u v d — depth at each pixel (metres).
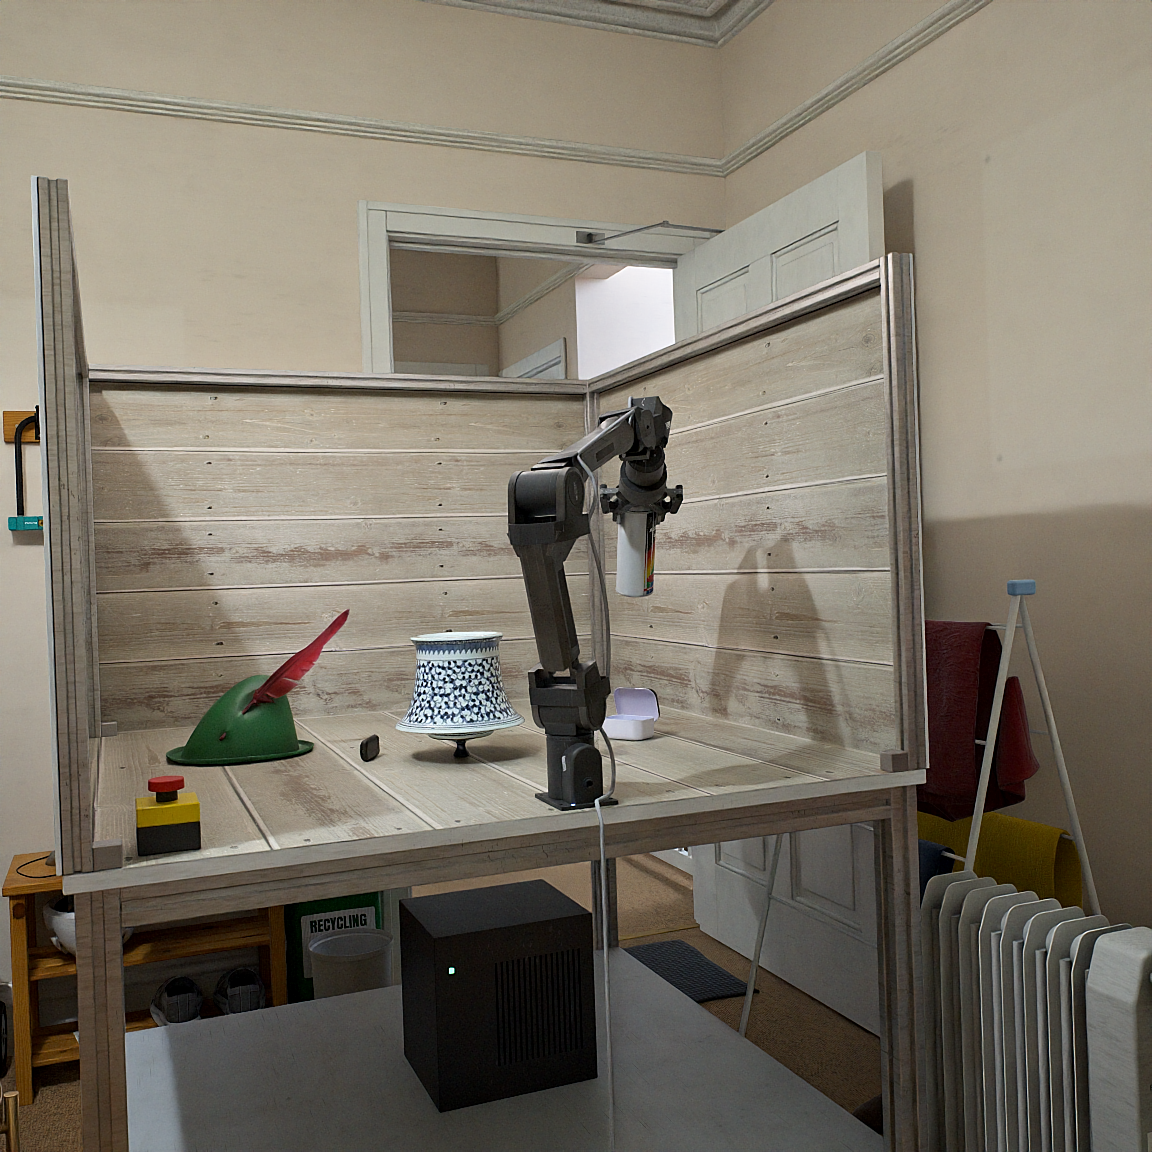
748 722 2.082
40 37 2.767
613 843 1.457
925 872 1.982
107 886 1.216
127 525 2.294
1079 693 2.267
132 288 2.841
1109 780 2.205
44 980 2.745
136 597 2.299
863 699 1.760
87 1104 1.215
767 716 2.021
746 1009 2.369
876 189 2.566
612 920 2.632
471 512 2.569
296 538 2.421
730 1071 1.973
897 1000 1.620
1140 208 2.096
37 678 2.752
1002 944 1.607
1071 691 2.286
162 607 2.318
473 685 1.807
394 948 3.062
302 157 3.003
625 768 1.711
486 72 3.198
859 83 2.836
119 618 2.287
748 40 3.332
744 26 3.341
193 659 2.340
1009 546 2.430
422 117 3.127
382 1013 2.285
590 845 1.451
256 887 1.294
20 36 2.751
